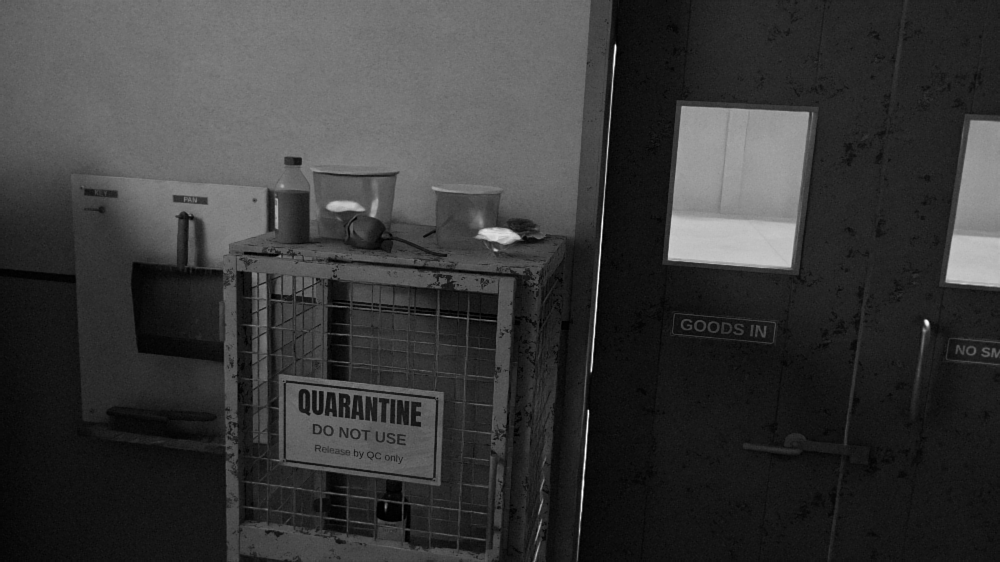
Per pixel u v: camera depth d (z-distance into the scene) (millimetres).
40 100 1968
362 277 1405
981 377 1841
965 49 1731
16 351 2105
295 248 1456
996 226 15928
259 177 1902
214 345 1934
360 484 1995
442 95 1792
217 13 1851
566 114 1752
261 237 1555
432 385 1916
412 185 1840
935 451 1888
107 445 2106
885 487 1922
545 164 1778
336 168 1605
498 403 1401
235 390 1488
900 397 1880
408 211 1852
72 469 2138
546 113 1759
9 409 2140
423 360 1909
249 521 1551
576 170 1769
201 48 1872
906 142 1783
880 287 1845
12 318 2090
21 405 2131
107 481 2125
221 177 1919
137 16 1886
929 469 1897
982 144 15718
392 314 1903
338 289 1916
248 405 1503
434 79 1789
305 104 1851
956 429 1871
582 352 1830
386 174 1562
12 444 2158
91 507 2148
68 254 2028
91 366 2051
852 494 1939
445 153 1814
